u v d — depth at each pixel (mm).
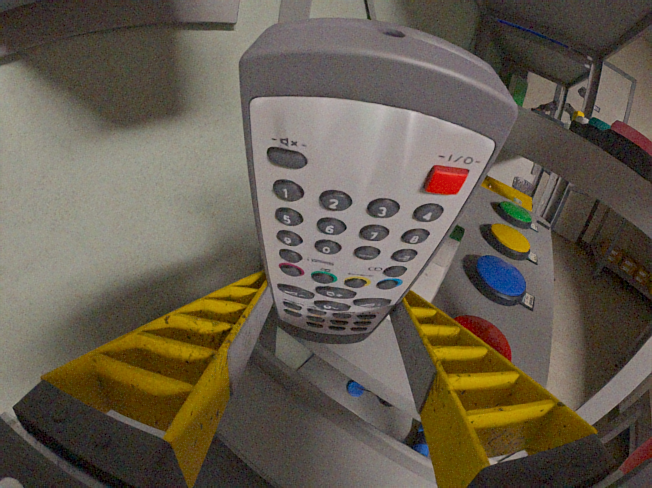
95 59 129
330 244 84
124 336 68
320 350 389
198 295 323
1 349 130
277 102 50
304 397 252
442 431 60
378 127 51
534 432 56
